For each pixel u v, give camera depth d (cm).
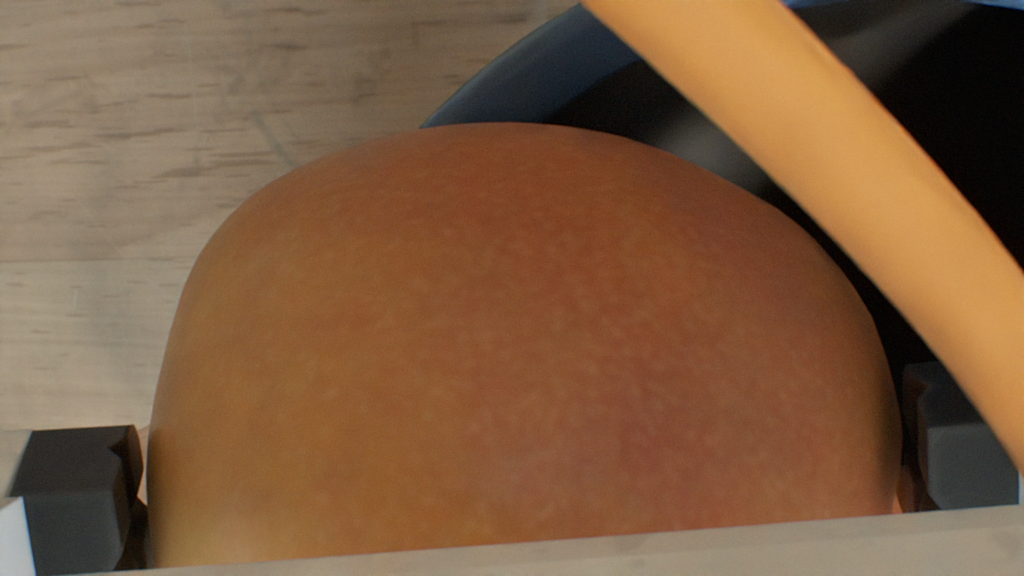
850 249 10.7
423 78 48.2
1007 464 24.4
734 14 9.5
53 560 24.7
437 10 47.8
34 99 52.7
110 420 53.0
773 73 9.8
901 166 10.4
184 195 51.3
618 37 28.2
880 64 38.1
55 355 53.5
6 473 24.9
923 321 11.1
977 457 24.3
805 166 10.2
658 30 9.4
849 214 10.4
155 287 52.0
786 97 9.9
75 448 25.3
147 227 51.8
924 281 10.8
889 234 10.6
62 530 24.6
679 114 33.1
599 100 30.0
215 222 51.0
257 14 49.8
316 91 49.4
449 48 47.8
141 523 26.1
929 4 35.2
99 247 52.5
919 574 19.9
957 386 25.0
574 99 29.2
